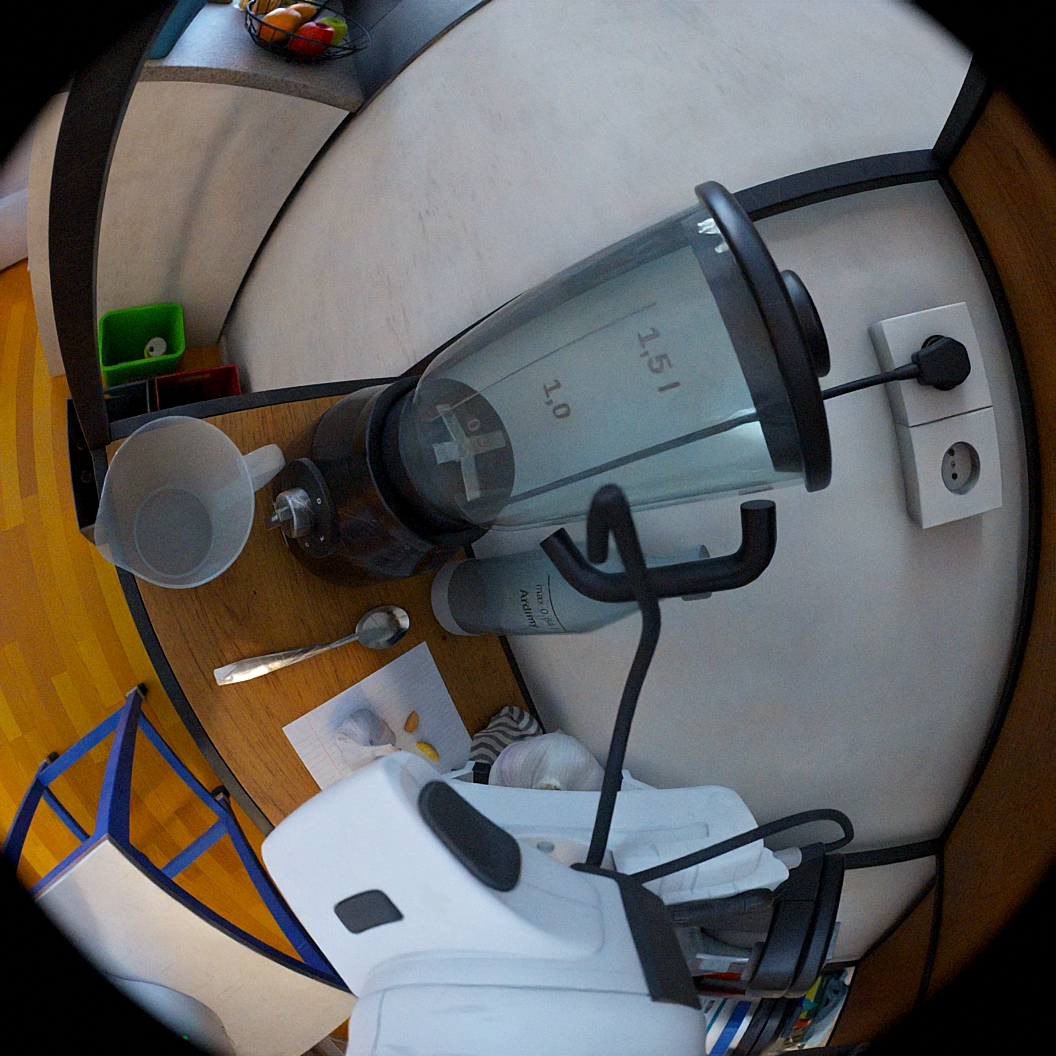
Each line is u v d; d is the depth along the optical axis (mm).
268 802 222
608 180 287
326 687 302
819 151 175
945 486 181
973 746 190
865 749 282
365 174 440
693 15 149
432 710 383
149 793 491
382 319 493
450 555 293
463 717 412
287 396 326
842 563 276
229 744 216
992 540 180
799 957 132
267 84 245
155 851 410
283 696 268
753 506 169
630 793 166
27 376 370
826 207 197
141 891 92
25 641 326
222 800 598
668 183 261
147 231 369
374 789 68
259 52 198
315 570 299
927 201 135
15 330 295
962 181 84
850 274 208
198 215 431
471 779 201
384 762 75
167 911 99
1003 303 111
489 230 369
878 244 183
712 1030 157
